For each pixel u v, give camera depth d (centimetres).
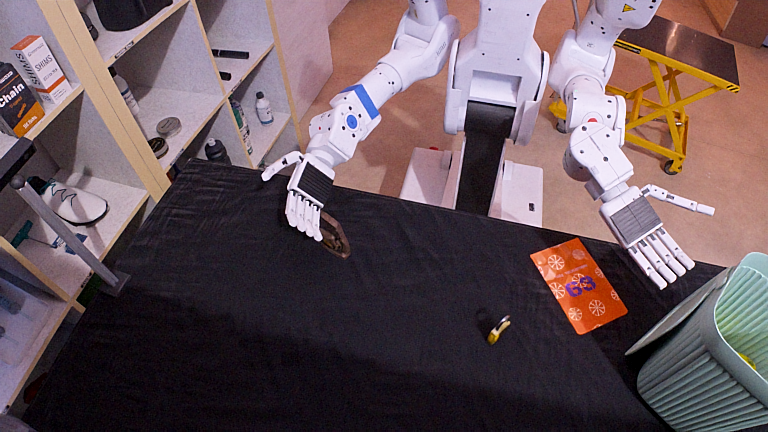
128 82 141.6
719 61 164.1
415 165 158.5
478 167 110.2
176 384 73.2
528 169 156.6
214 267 89.3
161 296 84.8
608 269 87.3
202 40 112.5
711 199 195.0
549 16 313.0
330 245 90.0
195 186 104.2
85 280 88.2
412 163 159.3
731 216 187.9
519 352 76.8
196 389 72.8
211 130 143.9
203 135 147.4
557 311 81.7
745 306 60.4
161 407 70.4
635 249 65.5
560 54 87.6
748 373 44.2
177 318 81.7
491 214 128.2
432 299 84.1
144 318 81.5
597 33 82.3
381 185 203.1
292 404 71.5
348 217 97.2
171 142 115.9
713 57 166.1
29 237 93.9
